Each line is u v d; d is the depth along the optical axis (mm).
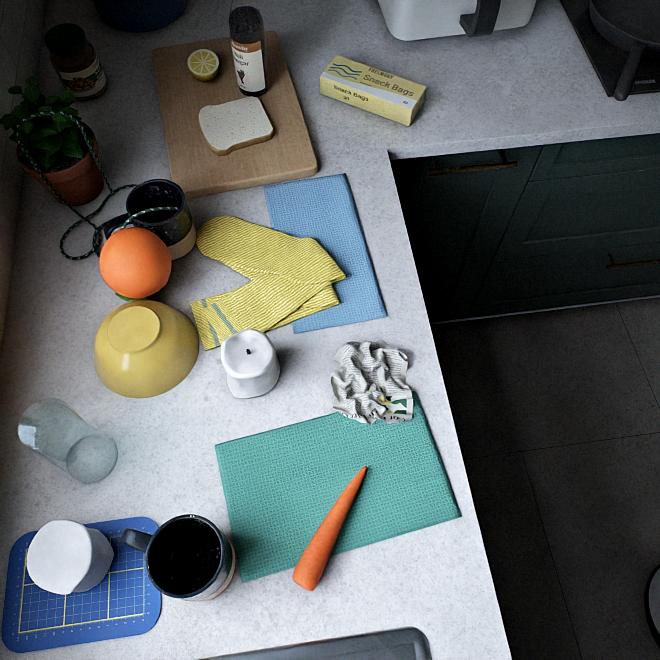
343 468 760
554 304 1742
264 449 771
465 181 1201
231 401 804
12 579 697
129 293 800
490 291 1615
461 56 1130
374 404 785
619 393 1787
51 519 731
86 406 800
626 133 1069
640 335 1878
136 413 796
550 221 1370
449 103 1071
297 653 662
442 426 790
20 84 1015
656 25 1157
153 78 1096
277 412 797
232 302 865
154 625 678
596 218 1386
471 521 734
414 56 1129
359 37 1153
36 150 868
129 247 777
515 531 1600
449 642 672
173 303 875
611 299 1915
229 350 761
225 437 781
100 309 869
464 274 1515
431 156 1111
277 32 1159
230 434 783
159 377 790
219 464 761
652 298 1942
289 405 802
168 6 1139
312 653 663
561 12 1193
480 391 1787
